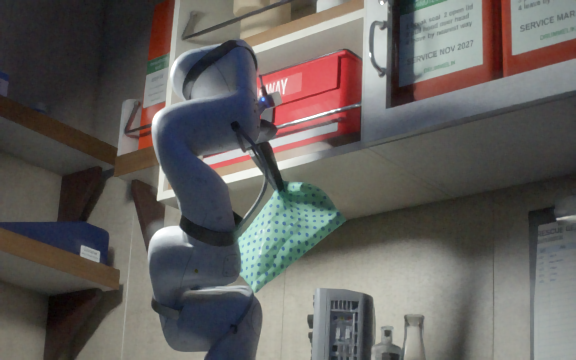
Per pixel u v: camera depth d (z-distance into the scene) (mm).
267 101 2223
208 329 1777
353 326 2083
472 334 2317
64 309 3101
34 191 3181
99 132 3373
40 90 3255
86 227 3002
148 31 3341
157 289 1783
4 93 2937
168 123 1728
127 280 3105
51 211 3222
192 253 1742
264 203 2541
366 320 2088
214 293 1802
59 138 3004
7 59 3170
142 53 3331
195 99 1757
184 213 1728
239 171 2431
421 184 2362
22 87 3201
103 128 3364
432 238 2451
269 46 2472
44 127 2967
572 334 2143
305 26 2412
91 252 3003
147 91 3069
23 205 3141
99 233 3037
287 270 2714
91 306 3039
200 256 1738
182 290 1820
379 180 2355
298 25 2427
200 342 1794
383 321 2481
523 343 2230
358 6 2322
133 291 3075
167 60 3045
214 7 2812
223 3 2843
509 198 2344
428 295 2419
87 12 3455
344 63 2348
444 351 2353
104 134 3353
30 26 3258
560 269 2200
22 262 2834
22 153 3112
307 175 2353
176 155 1702
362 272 2558
